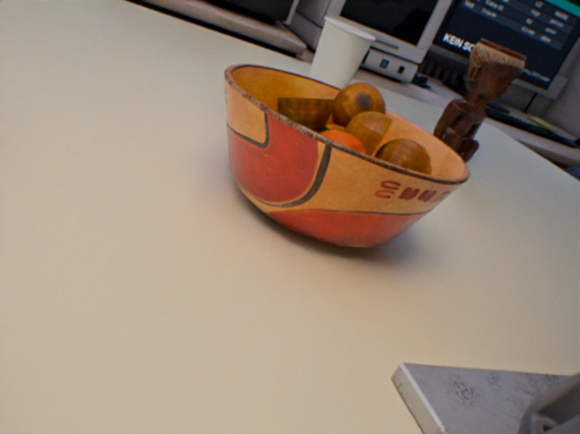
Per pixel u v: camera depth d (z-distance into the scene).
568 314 0.553
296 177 0.415
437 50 2.216
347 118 0.552
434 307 0.457
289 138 0.399
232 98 0.437
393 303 0.436
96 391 0.256
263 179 0.437
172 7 1.218
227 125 0.469
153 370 0.280
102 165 0.454
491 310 0.493
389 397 0.332
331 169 0.399
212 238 0.418
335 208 0.423
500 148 1.270
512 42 2.116
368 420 0.308
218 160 0.559
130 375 0.272
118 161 0.471
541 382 0.385
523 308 0.524
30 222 0.349
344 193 0.411
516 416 0.338
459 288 0.509
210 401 0.276
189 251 0.390
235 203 0.486
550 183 1.127
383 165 0.390
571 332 0.517
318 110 0.525
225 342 0.320
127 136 0.525
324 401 0.308
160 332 0.306
